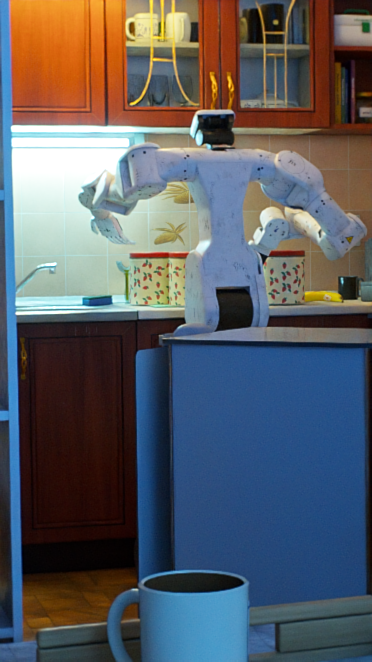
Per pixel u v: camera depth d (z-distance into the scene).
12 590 2.590
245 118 5.268
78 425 4.930
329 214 4.718
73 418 4.925
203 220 4.664
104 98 5.146
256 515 2.974
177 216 5.548
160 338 3.259
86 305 5.332
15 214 5.404
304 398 2.911
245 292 4.654
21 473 4.887
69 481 4.932
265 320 4.645
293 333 3.150
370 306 5.116
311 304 5.147
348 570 2.888
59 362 4.904
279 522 2.951
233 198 4.650
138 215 5.513
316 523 2.914
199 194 4.650
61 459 4.922
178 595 1.061
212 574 1.133
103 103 5.144
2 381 2.643
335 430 2.884
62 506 4.931
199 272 4.583
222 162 4.644
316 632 1.233
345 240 4.735
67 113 5.117
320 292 5.310
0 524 2.728
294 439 2.926
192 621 1.061
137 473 3.122
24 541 4.901
